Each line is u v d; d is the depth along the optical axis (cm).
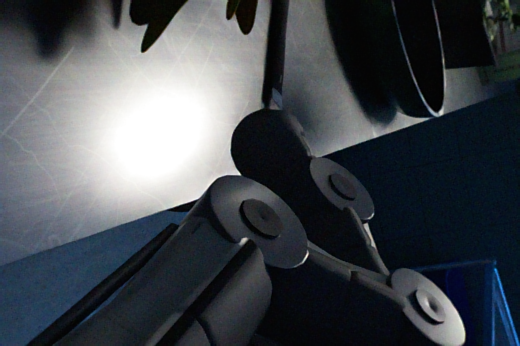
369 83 60.6
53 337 7.0
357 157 291.3
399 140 281.9
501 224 270.2
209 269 8.1
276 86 40.4
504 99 261.0
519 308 273.3
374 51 57.3
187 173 30.9
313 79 47.8
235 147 15.2
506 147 263.9
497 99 262.1
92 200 24.8
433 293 11.2
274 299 9.3
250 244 8.7
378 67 58.1
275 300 9.3
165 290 7.6
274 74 40.6
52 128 23.5
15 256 21.1
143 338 6.8
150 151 28.6
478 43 79.3
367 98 59.3
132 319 7.0
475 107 266.2
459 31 78.5
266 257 8.9
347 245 13.0
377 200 291.0
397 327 10.1
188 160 31.2
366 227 14.2
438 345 10.1
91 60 26.1
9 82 22.1
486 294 189.3
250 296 8.2
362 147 289.4
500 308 204.9
